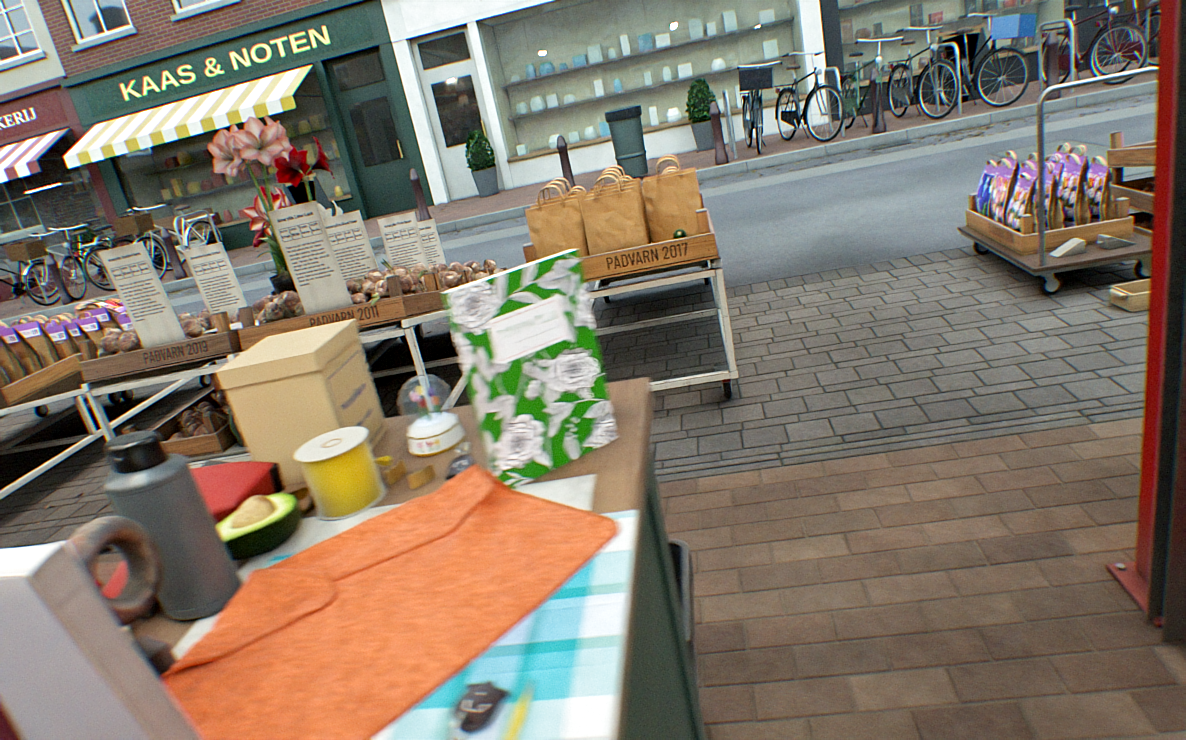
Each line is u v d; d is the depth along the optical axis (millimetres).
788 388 3046
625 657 534
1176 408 1382
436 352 4682
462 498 739
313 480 772
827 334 3514
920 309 3556
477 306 705
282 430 875
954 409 2583
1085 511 1926
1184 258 1287
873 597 1805
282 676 552
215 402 3992
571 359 772
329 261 2942
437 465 857
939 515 2048
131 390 5256
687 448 2746
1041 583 1722
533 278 732
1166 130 1322
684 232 2767
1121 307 3066
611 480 735
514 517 701
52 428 5016
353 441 785
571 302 760
